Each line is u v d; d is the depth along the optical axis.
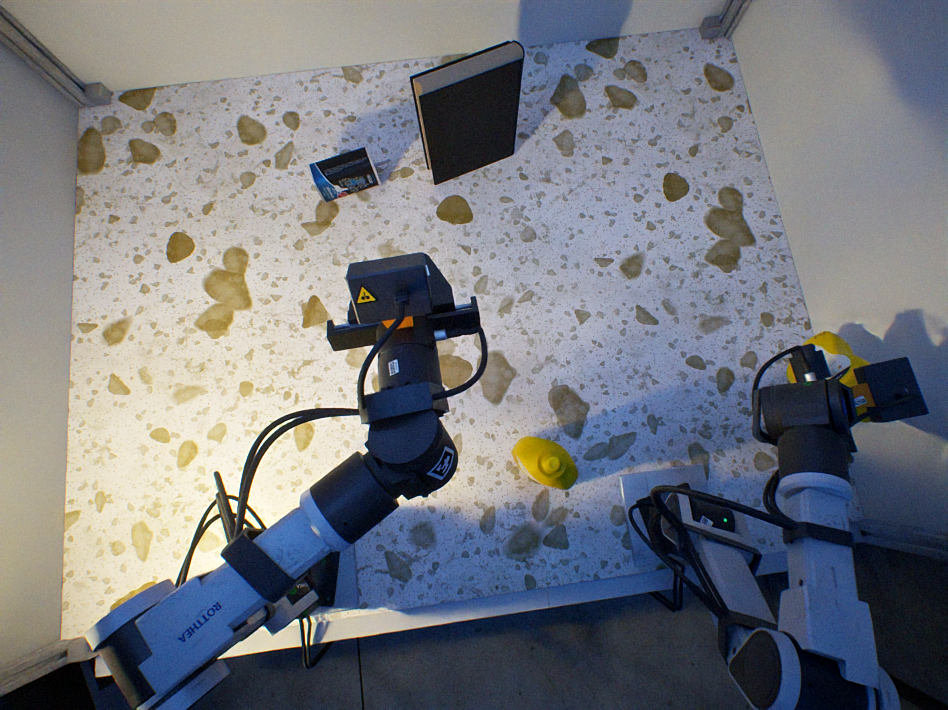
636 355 0.884
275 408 0.857
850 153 0.761
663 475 0.831
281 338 0.883
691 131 0.978
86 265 0.906
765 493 0.536
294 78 0.992
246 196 0.938
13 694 0.944
